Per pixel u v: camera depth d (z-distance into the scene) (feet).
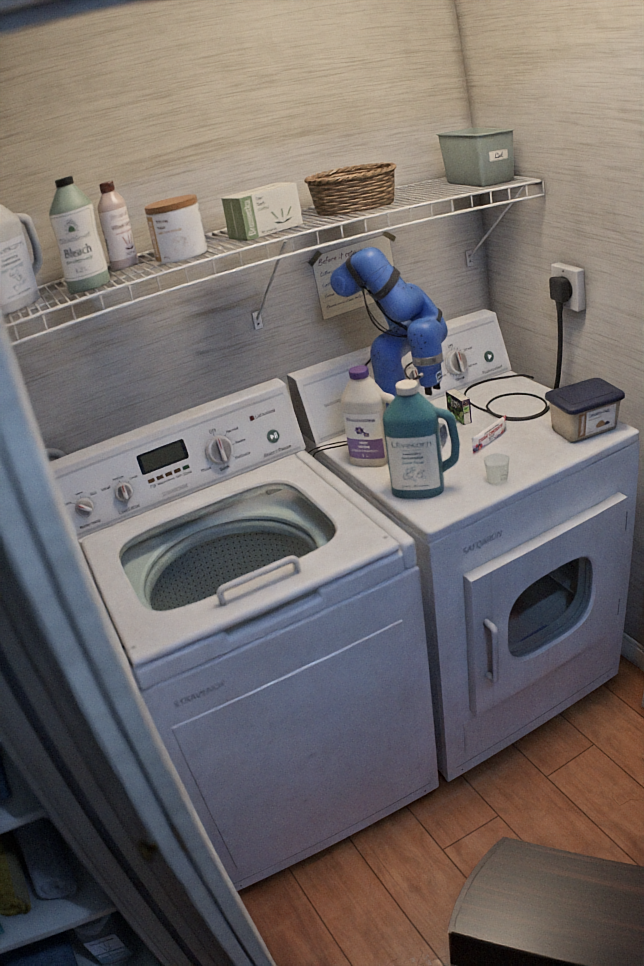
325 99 6.207
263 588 5.025
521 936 4.703
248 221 5.551
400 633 5.569
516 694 6.662
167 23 5.297
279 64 5.881
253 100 5.922
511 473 5.805
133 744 2.657
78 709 3.582
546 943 4.603
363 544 5.281
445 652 5.928
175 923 4.621
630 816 6.064
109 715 2.556
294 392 6.729
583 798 6.370
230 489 6.234
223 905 3.313
